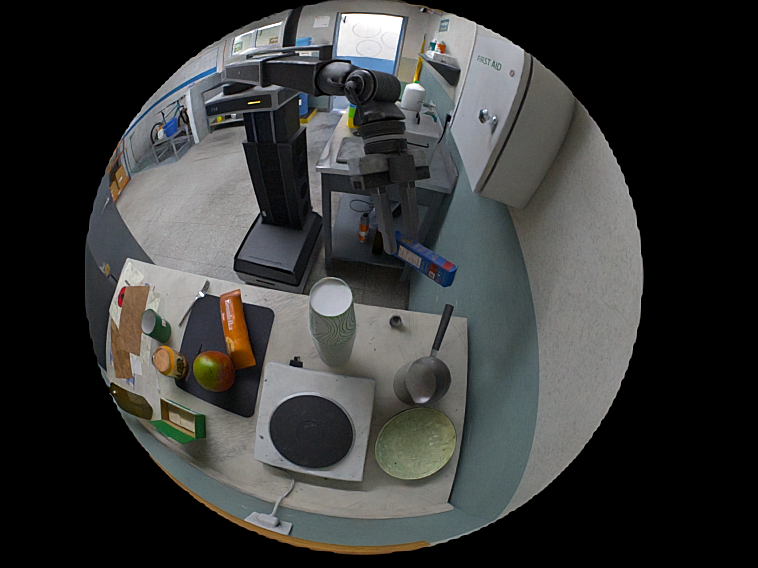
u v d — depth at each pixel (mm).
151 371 466
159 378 465
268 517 204
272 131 942
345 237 1670
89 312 299
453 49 812
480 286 653
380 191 330
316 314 294
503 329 493
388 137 290
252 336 580
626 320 128
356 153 1039
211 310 598
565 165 284
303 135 1104
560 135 257
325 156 1016
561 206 318
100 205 576
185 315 571
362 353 595
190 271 1617
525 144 316
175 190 2086
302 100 2629
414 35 1699
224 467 380
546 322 345
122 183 2077
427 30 1455
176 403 431
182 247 1717
